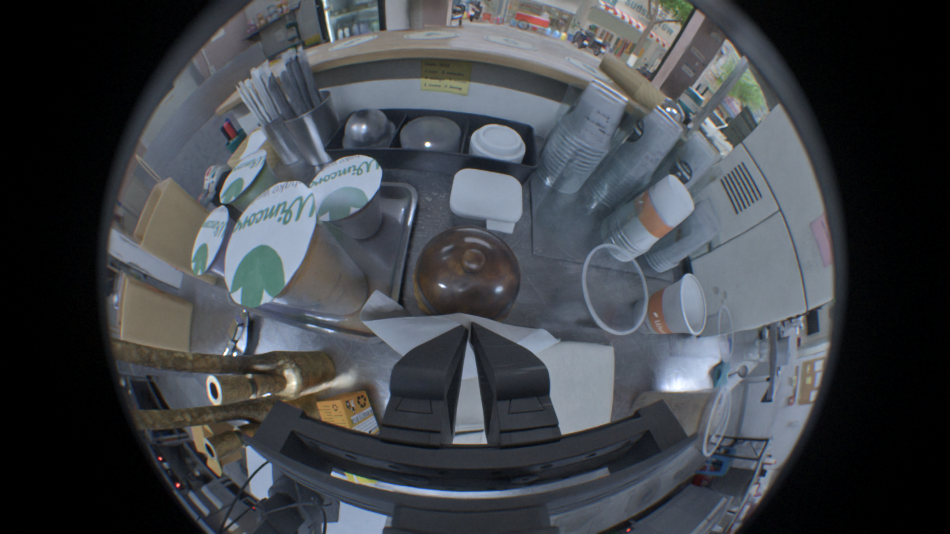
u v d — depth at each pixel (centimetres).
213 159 35.0
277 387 12.1
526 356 7.7
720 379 25.6
